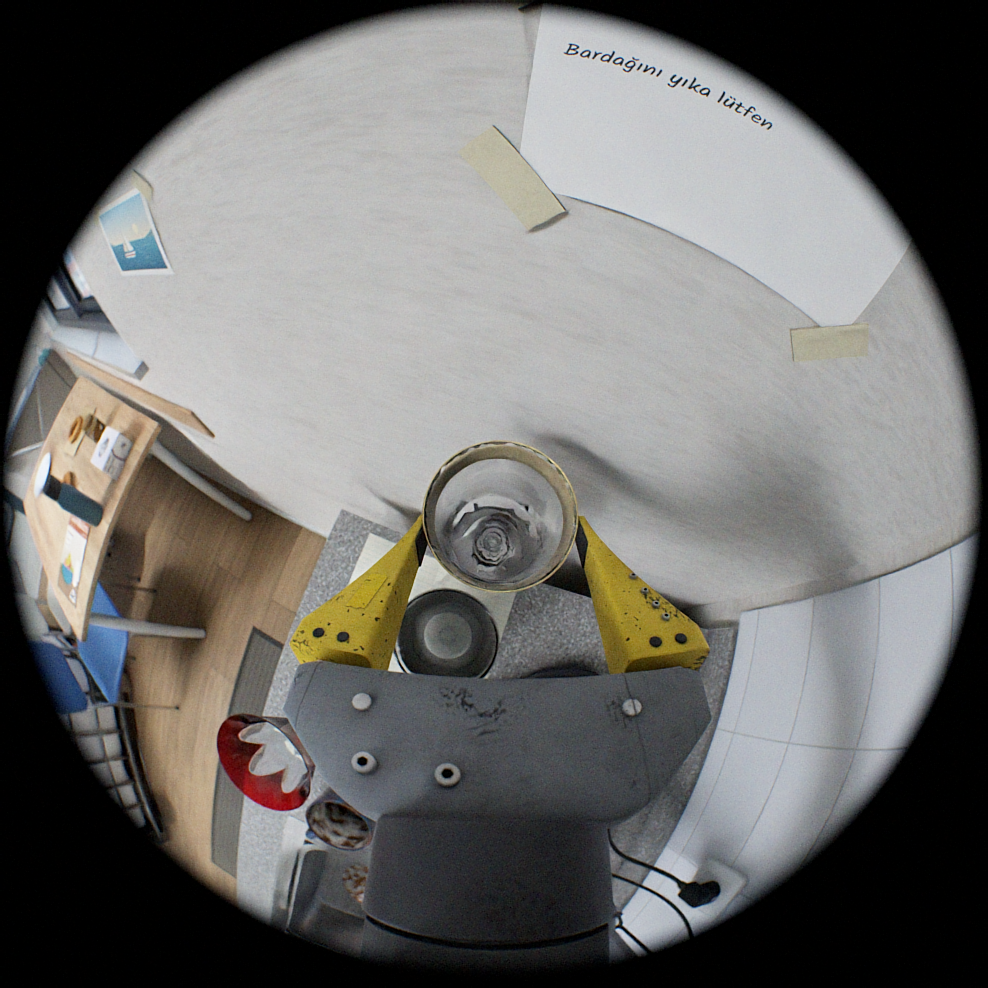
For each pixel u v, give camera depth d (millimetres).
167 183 74
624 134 60
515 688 86
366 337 200
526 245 118
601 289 126
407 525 623
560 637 418
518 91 55
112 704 467
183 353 285
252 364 269
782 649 281
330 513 818
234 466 799
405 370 221
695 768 300
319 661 101
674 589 465
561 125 64
